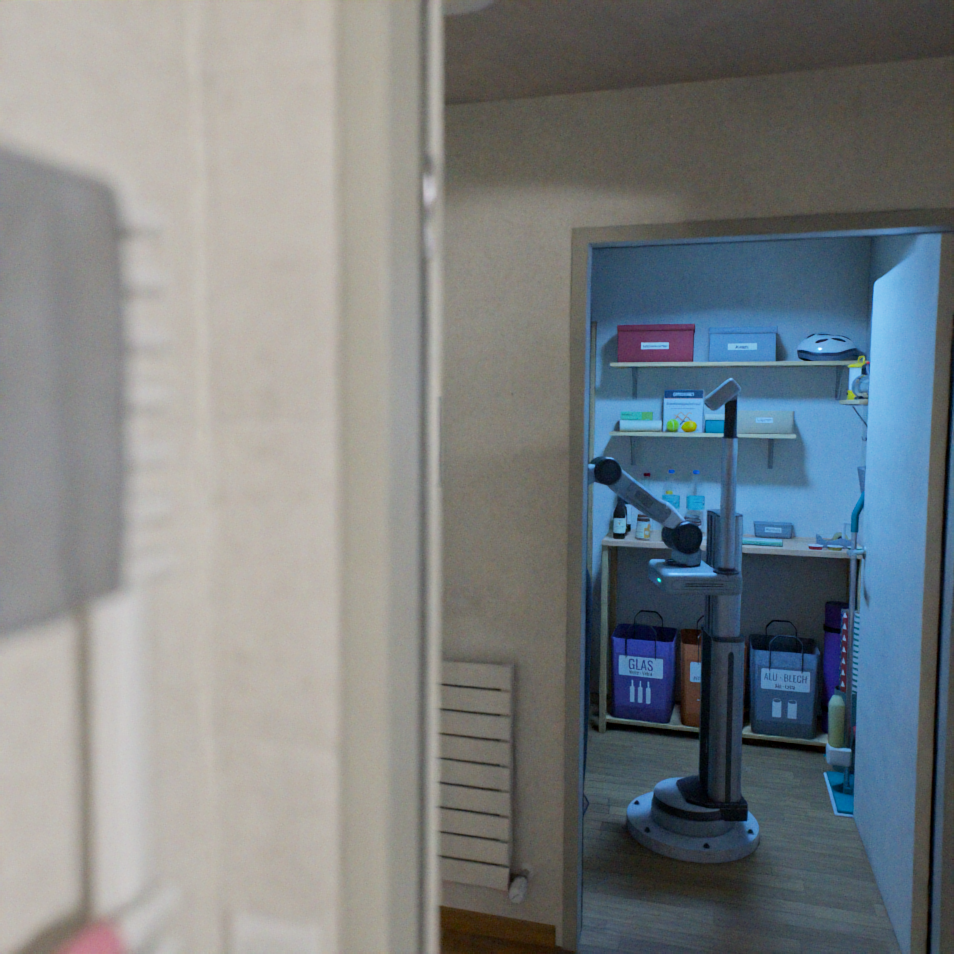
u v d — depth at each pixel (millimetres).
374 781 786
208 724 833
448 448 2577
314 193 766
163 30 746
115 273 548
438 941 2612
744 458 4366
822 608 4319
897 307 2832
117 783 624
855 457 4228
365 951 800
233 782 831
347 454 770
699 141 2326
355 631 780
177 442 778
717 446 4397
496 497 2548
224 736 830
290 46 762
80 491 530
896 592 2725
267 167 776
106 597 556
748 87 2284
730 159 2308
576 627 2498
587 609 3513
